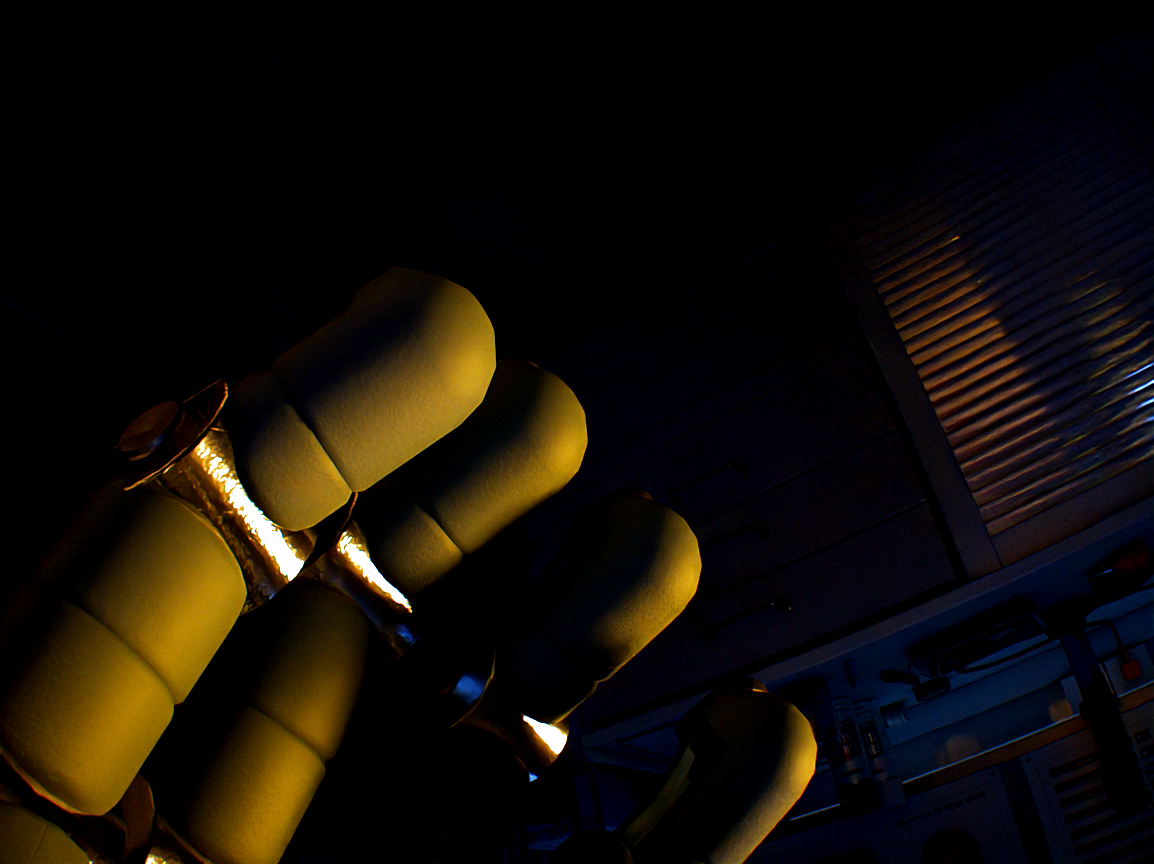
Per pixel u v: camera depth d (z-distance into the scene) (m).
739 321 1.585
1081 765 1.284
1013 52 1.427
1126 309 1.172
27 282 1.477
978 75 1.465
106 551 0.060
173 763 0.070
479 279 1.708
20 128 1.220
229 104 1.285
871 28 1.356
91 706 0.055
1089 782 1.265
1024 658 1.508
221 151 1.355
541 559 2.723
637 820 0.089
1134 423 1.111
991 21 1.368
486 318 0.079
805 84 1.440
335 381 0.071
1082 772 1.278
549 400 0.090
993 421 1.241
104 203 1.380
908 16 1.343
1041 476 1.170
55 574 0.058
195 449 0.065
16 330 1.568
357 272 1.635
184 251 1.508
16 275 1.457
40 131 1.235
